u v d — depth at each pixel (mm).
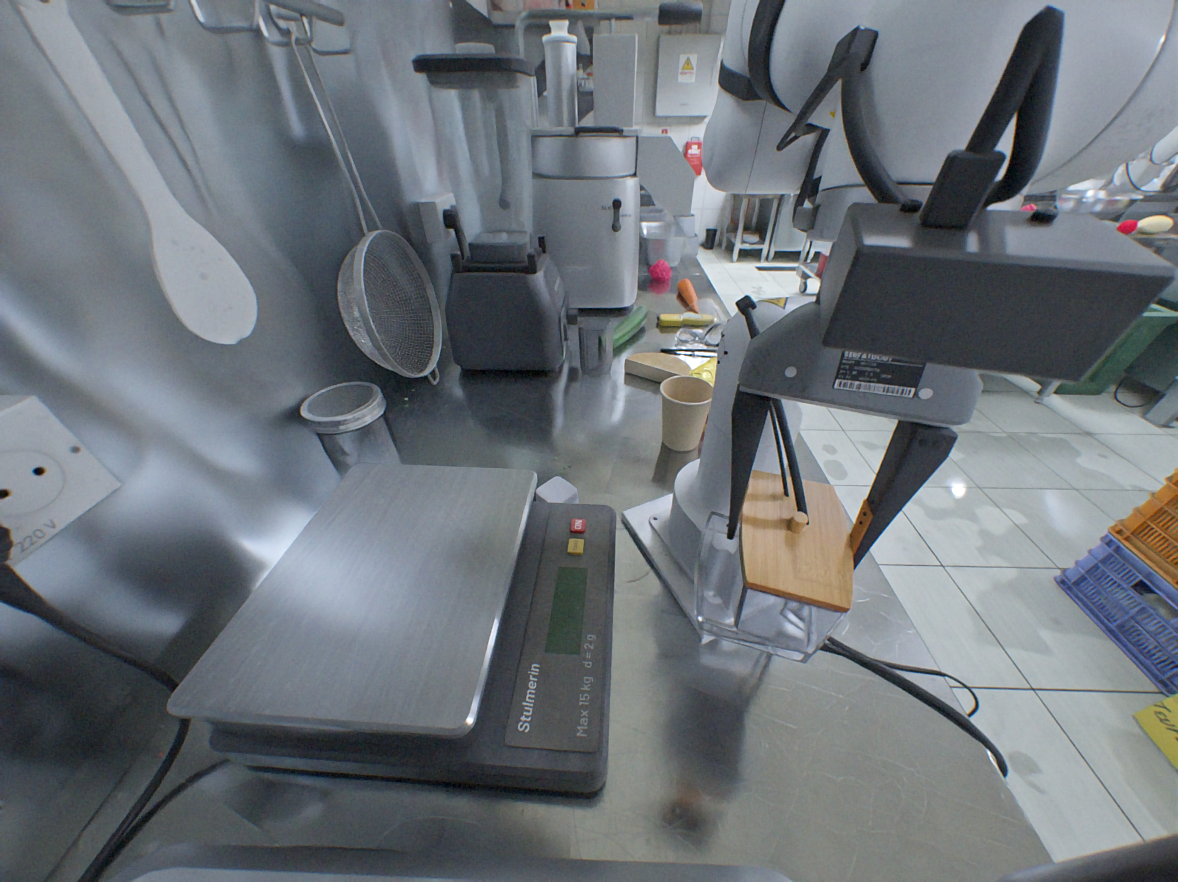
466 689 281
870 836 296
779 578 241
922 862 285
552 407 733
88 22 297
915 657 393
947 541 1553
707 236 4838
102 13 305
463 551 371
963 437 2051
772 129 344
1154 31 137
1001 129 102
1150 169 2683
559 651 353
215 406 397
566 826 301
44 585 278
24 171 265
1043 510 1672
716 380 360
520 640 362
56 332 282
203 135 381
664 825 301
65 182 285
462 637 309
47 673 280
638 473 596
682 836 296
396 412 723
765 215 4534
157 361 345
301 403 508
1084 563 1336
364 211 632
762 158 355
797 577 241
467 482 440
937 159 153
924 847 291
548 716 315
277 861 229
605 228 957
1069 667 1198
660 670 385
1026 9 133
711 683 376
